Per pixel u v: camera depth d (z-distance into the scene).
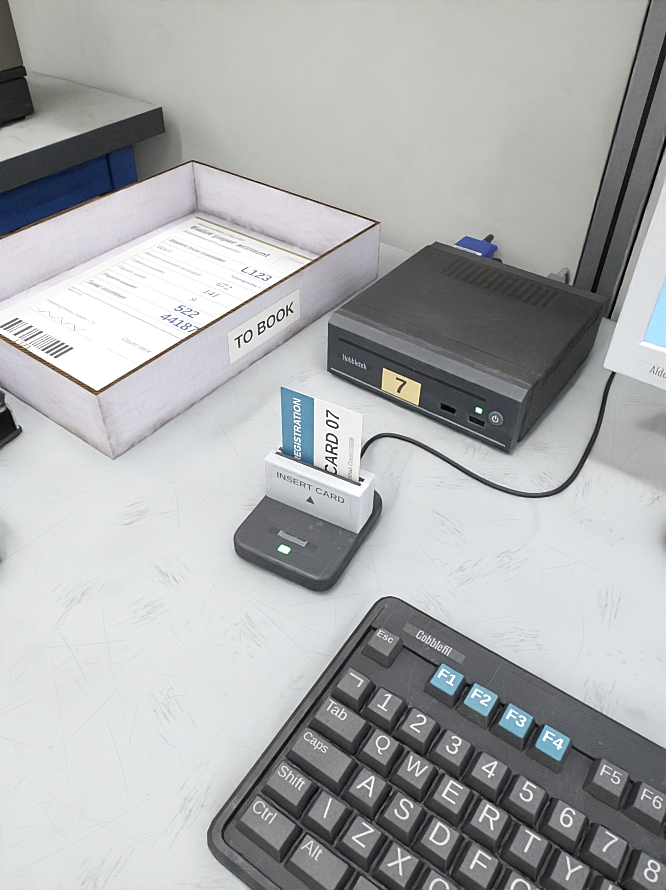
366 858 0.302
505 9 0.594
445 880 0.295
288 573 0.426
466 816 0.319
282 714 0.371
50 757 0.352
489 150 0.671
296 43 0.732
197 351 0.537
